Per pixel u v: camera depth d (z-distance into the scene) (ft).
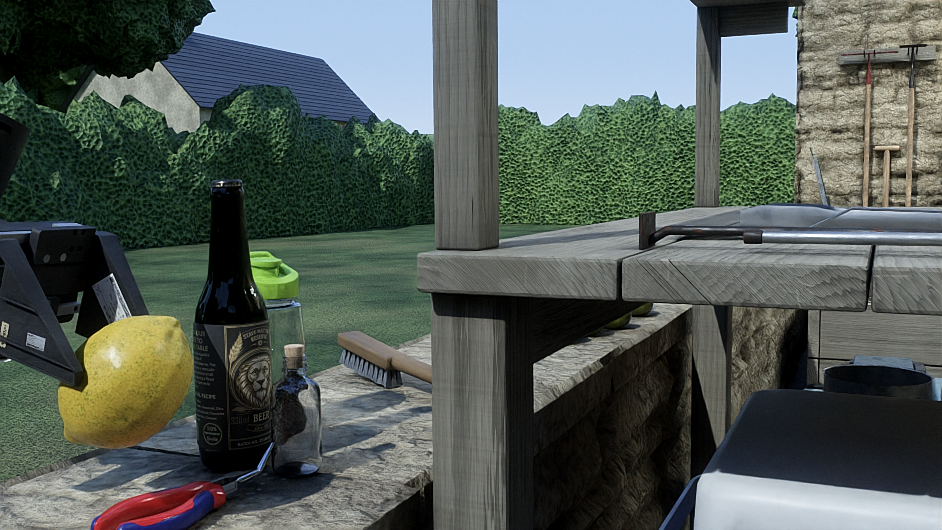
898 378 4.775
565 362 3.914
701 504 2.353
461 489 2.219
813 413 2.973
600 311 3.071
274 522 2.096
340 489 2.310
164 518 1.979
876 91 18.245
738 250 2.128
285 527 2.064
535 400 3.247
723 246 2.257
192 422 2.979
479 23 2.152
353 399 3.267
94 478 2.427
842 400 3.142
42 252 2.030
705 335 5.279
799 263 1.811
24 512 2.182
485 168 2.207
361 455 2.621
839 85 18.565
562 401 3.332
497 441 2.170
